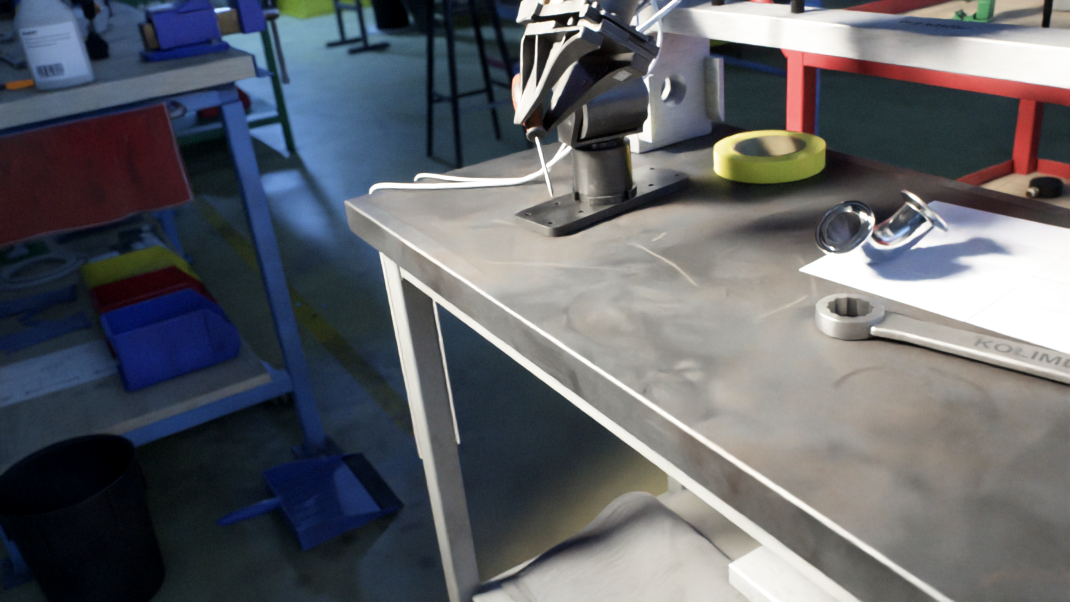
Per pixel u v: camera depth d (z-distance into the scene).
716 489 0.592
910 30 0.797
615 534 1.360
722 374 0.656
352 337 2.583
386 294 2.824
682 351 0.692
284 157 4.398
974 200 0.896
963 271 0.760
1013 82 1.014
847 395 0.615
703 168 1.071
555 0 0.842
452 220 1.005
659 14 0.909
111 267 2.292
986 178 1.617
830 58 1.224
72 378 2.002
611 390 0.673
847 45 0.855
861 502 0.517
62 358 2.098
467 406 2.186
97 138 1.516
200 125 4.305
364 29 6.797
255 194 1.793
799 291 0.761
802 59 1.266
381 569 1.703
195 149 4.728
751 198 0.966
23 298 2.448
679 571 1.263
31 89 1.595
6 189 1.468
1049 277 0.734
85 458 1.735
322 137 4.667
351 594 1.652
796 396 0.620
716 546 1.371
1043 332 0.659
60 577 1.583
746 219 0.915
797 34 0.903
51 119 1.572
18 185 1.477
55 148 1.489
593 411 0.776
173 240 3.215
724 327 0.719
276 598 1.664
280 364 2.483
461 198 1.068
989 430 0.564
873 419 0.587
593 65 0.810
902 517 0.502
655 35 1.101
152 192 1.582
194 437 2.193
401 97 5.309
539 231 0.939
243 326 2.727
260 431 2.185
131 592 1.654
